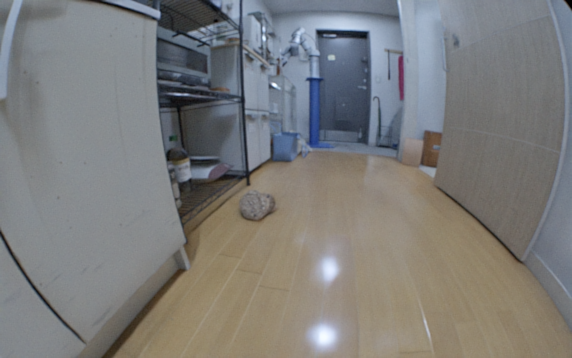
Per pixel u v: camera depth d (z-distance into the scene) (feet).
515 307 0.778
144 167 1.006
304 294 1.357
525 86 0.829
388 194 3.126
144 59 0.787
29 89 0.274
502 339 0.619
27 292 0.341
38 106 0.343
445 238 1.844
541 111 0.716
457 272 1.340
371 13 6.214
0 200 0.259
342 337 1.009
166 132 3.270
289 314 1.200
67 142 0.526
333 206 2.725
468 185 2.391
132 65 0.729
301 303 1.282
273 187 3.500
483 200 2.003
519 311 0.725
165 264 1.434
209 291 1.382
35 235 0.417
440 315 1.003
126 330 0.964
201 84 2.047
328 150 7.527
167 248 1.261
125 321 0.986
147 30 0.708
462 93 2.205
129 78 0.745
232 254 1.807
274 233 2.132
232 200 3.001
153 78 0.903
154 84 0.927
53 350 0.372
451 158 2.890
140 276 1.012
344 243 1.919
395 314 1.103
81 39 0.387
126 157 0.868
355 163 5.337
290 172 4.416
